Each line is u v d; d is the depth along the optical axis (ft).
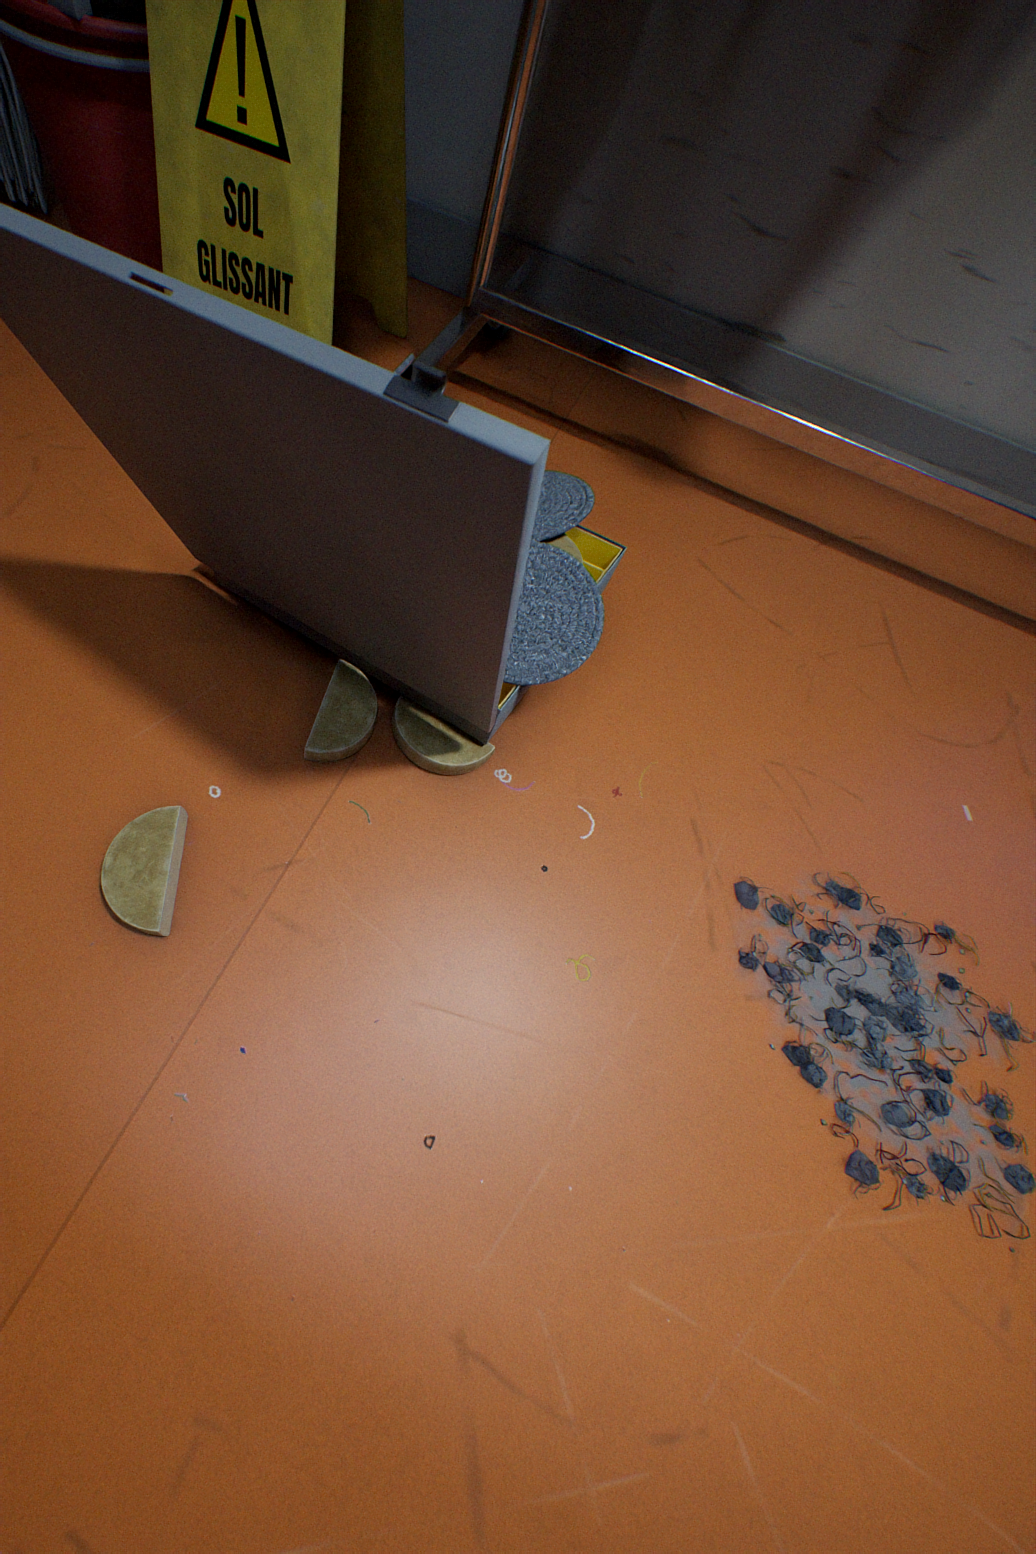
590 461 2.748
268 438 0.915
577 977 1.687
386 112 2.145
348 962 1.622
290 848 1.743
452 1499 1.192
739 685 2.257
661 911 1.809
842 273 2.506
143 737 1.838
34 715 1.822
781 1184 1.521
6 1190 1.313
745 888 1.856
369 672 1.951
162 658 1.973
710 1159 1.525
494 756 1.974
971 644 2.534
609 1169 1.485
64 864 1.638
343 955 1.629
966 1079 1.704
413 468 0.751
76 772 1.759
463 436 0.641
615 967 1.714
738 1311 1.391
